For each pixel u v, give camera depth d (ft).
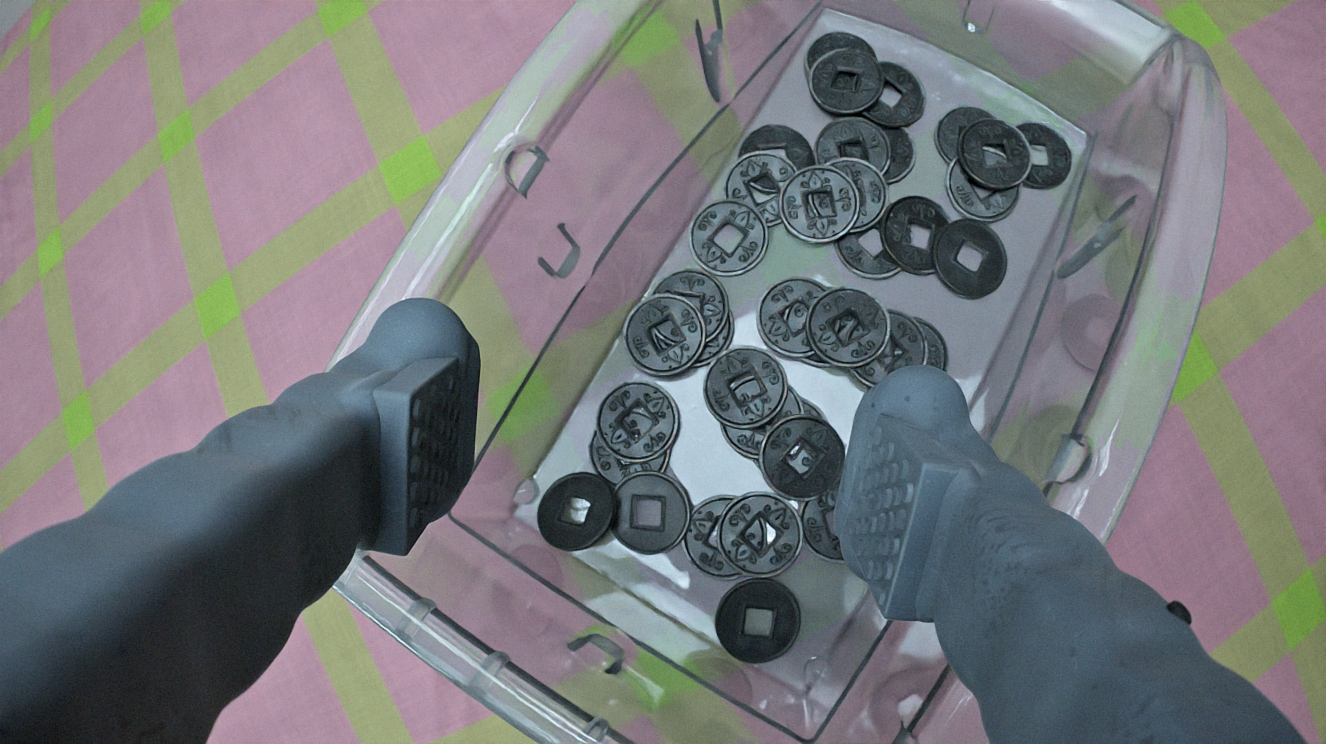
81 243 1.058
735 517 0.772
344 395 0.324
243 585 0.205
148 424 0.962
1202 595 0.690
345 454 0.286
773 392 0.781
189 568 0.177
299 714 0.848
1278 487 0.689
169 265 1.003
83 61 1.157
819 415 0.784
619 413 0.812
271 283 0.957
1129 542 0.718
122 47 1.133
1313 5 0.762
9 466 1.016
